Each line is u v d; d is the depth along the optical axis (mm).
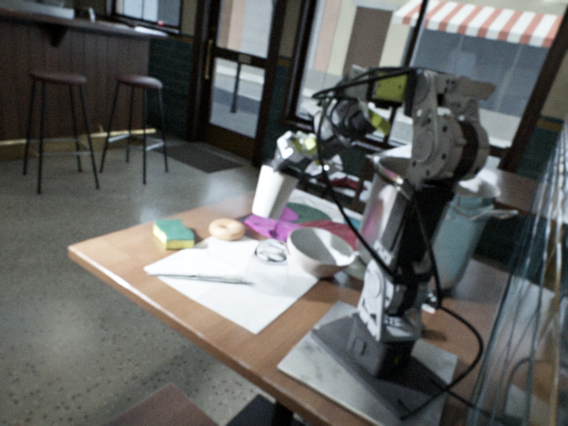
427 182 608
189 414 882
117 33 3444
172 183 3353
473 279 1080
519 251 1279
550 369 276
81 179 3077
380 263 584
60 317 1721
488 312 939
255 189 3595
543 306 410
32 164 3162
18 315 1686
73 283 1941
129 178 3275
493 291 1039
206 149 4456
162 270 844
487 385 582
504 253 3097
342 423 581
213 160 4122
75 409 1349
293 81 3744
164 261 876
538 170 2852
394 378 657
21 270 1957
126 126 3876
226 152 4491
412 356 715
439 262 918
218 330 710
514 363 431
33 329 1632
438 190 577
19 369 1449
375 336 633
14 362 1472
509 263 1631
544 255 591
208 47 4212
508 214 871
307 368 655
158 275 820
